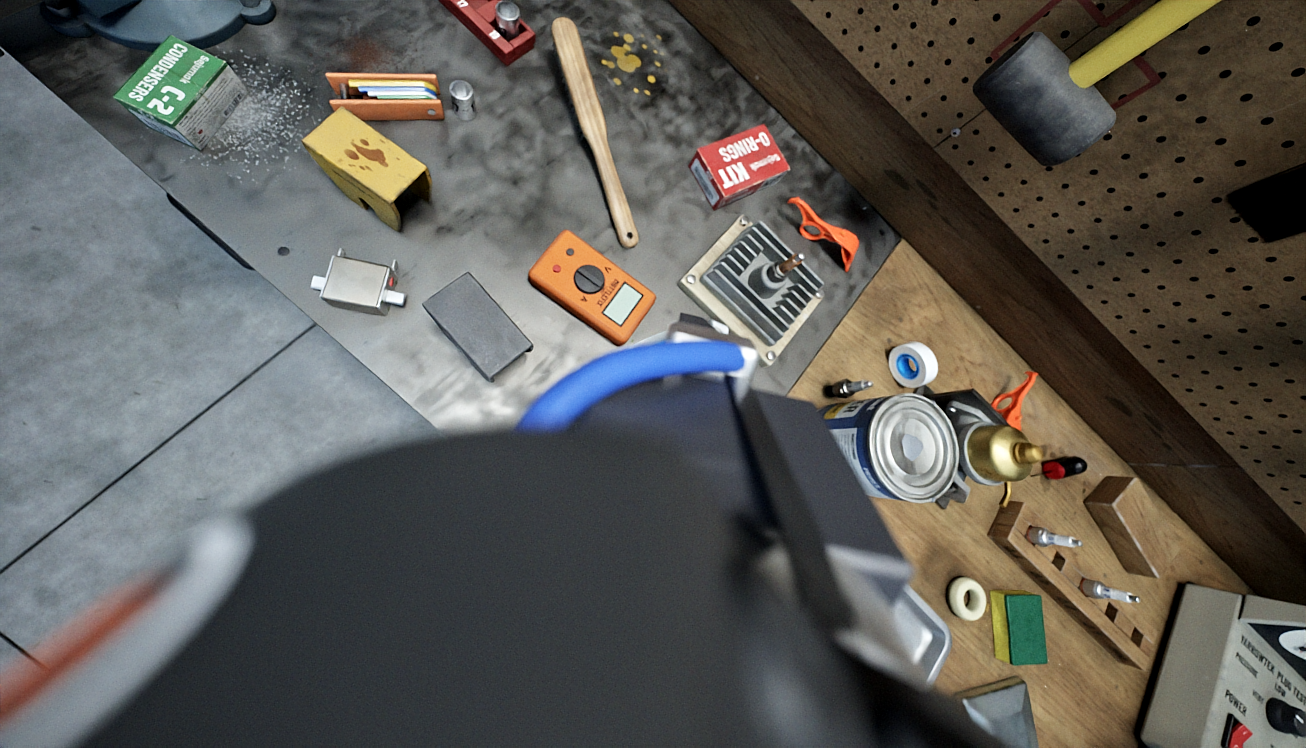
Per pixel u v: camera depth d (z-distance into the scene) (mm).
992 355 679
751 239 539
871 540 72
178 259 1191
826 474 86
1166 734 589
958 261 644
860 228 658
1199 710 582
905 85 506
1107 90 405
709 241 587
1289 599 698
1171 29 320
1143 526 643
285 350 1216
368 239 478
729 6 591
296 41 497
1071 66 367
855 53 515
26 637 986
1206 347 502
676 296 560
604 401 92
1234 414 533
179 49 427
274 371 1200
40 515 1028
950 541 598
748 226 569
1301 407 485
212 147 455
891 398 470
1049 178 482
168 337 1153
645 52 616
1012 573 615
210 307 1189
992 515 624
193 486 1110
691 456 82
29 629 989
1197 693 594
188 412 1135
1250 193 356
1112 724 611
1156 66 376
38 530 1023
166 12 446
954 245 631
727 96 639
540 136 552
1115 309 534
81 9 433
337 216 474
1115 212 466
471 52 549
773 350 561
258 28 489
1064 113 375
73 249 1136
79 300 1120
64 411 1073
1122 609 615
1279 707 588
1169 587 686
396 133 506
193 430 1131
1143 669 606
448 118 526
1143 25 326
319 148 406
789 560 59
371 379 1257
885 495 471
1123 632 609
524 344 421
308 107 487
